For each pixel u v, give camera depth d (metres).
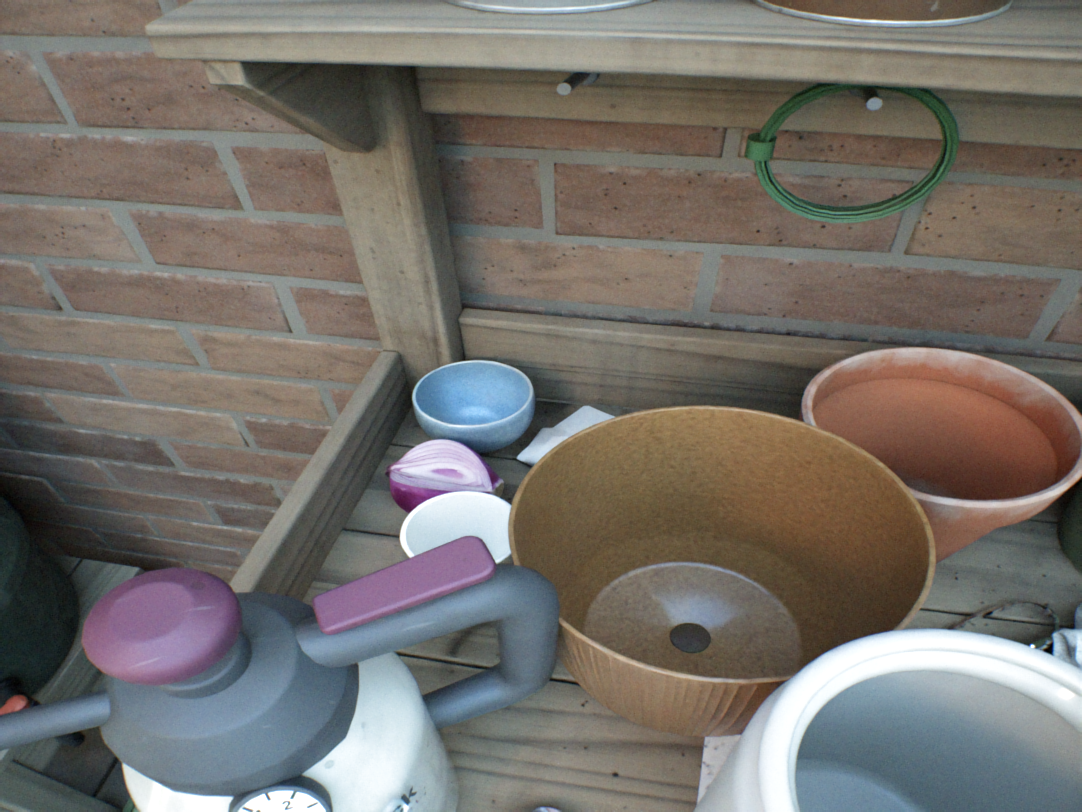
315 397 0.818
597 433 0.452
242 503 1.051
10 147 0.616
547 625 0.327
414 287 0.579
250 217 0.634
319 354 0.757
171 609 0.243
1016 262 0.534
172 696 0.266
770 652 0.499
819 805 0.431
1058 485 0.438
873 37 0.286
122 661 0.233
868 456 0.419
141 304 0.745
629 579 0.545
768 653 0.499
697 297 0.614
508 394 0.657
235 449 0.938
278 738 0.269
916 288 0.568
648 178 0.534
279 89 0.370
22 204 0.669
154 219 0.653
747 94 0.439
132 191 0.631
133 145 0.593
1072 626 0.517
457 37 0.307
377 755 0.314
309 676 0.280
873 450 0.586
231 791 0.277
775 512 0.500
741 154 0.508
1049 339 0.582
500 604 0.299
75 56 0.539
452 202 0.583
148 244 0.678
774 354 0.598
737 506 0.513
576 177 0.543
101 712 0.272
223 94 0.543
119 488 1.083
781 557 0.520
